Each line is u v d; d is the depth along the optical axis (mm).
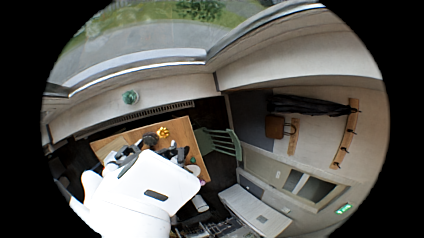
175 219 772
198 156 771
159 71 376
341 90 325
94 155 726
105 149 399
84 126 255
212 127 1646
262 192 1492
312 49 130
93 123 294
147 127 554
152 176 55
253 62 331
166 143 631
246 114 1368
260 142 1293
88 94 227
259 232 696
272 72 287
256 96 1112
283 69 247
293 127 758
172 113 1297
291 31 121
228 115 1735
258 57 301
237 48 275
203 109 1513
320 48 106
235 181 2290
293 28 104
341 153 378
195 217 1523
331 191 397
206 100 1509
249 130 1419
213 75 604
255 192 1727
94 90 235
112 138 434
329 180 479
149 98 452
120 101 372
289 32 128
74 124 203
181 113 1360
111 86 302
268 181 1413
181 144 686
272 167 1284
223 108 1686
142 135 543
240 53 317
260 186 1506
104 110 328
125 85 368
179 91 525
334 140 458
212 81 611
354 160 238
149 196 50
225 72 498
